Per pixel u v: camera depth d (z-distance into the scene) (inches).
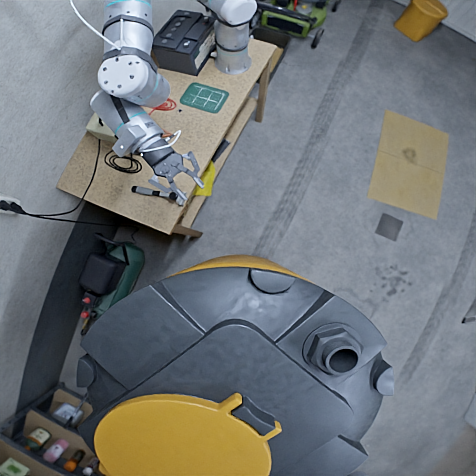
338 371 23.76
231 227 74.93
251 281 30.43
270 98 77.66
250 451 23.63
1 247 35.10
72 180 42.24
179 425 23.85
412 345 72.61
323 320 27.53
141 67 18.57
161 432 23.76
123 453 23.46
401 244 74.75
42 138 34.30
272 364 26.20
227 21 30.27
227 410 24.03
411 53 79.62
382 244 74.74
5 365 43.29
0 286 37.36
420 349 72.46
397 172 76.08
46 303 53.19
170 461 23.45
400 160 76.36
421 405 71.01
